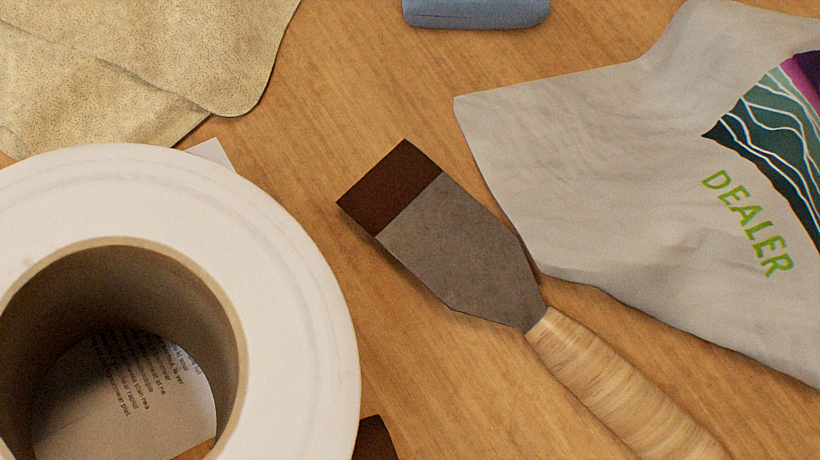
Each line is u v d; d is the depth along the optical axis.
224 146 0.406
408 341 0.374
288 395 0.253
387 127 0.417
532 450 0.358
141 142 0.393
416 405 0.362
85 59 0.400
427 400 0.364
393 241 0.377
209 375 0.344
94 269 0.287
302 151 0.408
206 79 0.404
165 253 0.268
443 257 0.376
